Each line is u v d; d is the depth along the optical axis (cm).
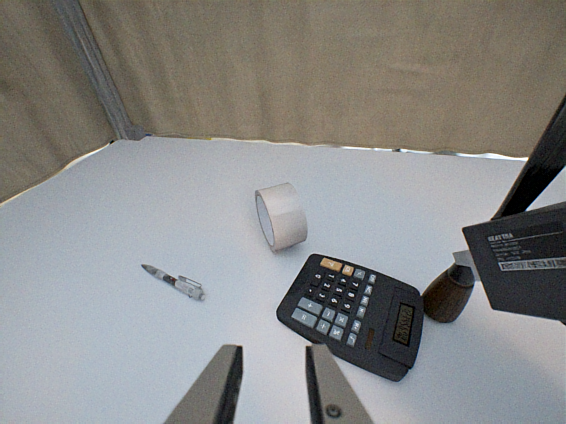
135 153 67.2
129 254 38.3
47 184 56.7
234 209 45.6
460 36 44.3
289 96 59.6
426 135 56.7
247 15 51.3
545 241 12.4
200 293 31.0
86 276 35.3
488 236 15.3
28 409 23.2
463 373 23.7
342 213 43.1
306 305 28.4
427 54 47.7
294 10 48.4
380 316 26.6
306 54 52.0
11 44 50.4
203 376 6.9
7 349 27.7
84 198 51.2
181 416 5.6
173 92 66.0
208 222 43.2
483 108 50.7
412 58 48.5
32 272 36.4
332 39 50.1
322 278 31.4
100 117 71.0
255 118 65.6
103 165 62.6
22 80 53.1
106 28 60.3
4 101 49.4
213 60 58.7
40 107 57.0
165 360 26.1
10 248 40.7
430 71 49.2
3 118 49.5
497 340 25.8
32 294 33.4
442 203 43.8
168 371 25.3
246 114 65.1
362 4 44.9
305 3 46.7
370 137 60.3
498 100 49.1
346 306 27.7
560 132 14.3
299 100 59.1
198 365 25.6
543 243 12.5
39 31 53.5
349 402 6.0
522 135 51.8
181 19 54.7
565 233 11.6
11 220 46.7
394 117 56.2
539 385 22.6
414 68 49.5
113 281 34.4
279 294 31.5
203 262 36.2
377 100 54.7
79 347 27.6
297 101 59.6
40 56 54.8
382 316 26.5
